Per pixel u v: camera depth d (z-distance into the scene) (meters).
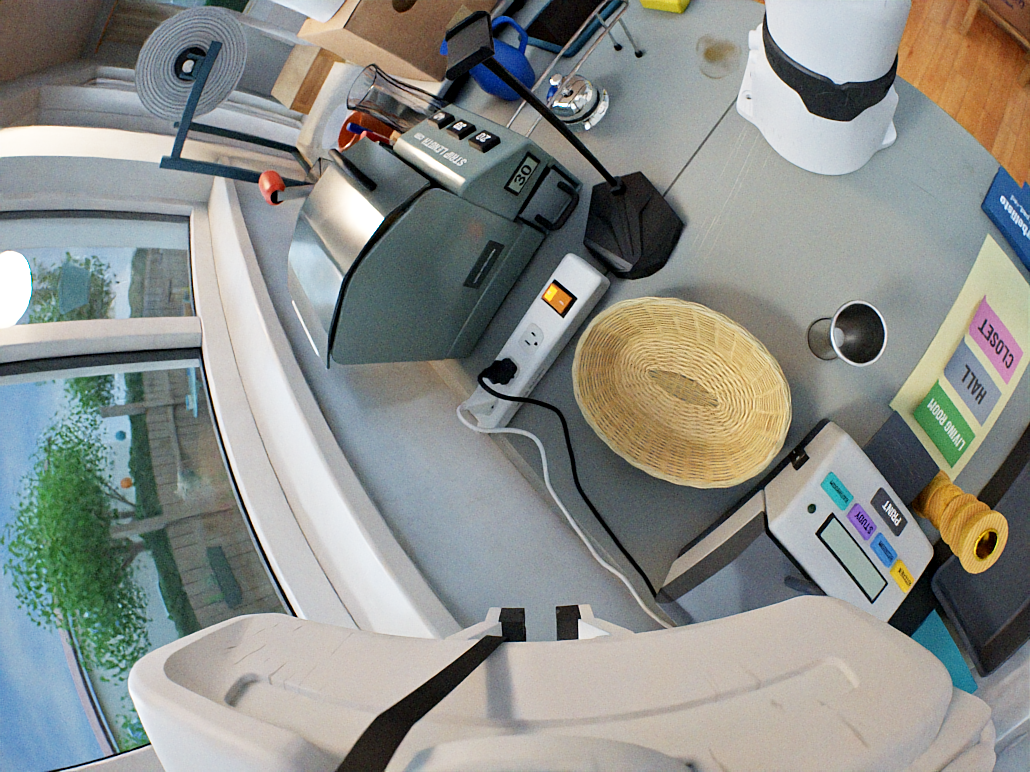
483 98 0.480
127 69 0.872
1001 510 0.169
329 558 0.334
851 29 0.099
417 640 0.091
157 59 0.279
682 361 0.373
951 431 0.217
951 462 0.216
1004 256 0.156
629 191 0.359
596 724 0.056
